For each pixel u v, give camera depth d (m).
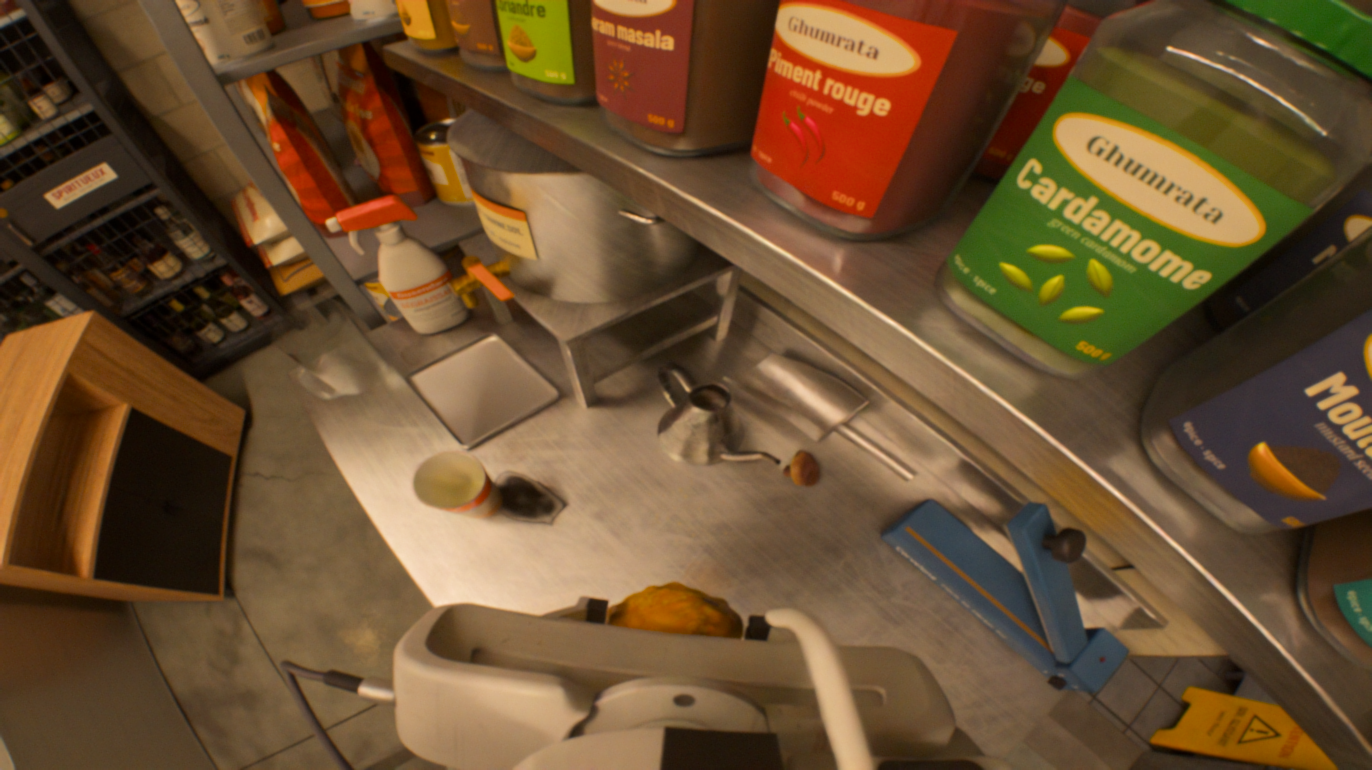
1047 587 0.394
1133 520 0.151
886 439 0.664
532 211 0.403
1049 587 0.394
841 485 0.624
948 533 0.548
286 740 0.987
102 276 1.210
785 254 0.213
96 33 0.741
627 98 0.229
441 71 0.339
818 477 0.612
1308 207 0.077
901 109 0.148
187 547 1.090
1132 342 0.145
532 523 0.580
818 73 0.157
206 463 1.269
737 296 0.713
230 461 1.387
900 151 0.165
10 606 0.696
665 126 0.231
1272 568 0.132
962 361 0.182
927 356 0.188
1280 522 0.121
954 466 0.592
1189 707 1.035
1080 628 0.428
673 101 0.216
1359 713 0.090
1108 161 0.107
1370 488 0.088
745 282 0.716
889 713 0.140
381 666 1.157
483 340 0.726
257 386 1.652
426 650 0.143
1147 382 0.182
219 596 1.143
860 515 0.602
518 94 0.304
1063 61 0.175
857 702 0.152
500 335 0.737
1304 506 0.109
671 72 0.200
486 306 0.769
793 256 0.211
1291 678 0.111
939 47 0.122
